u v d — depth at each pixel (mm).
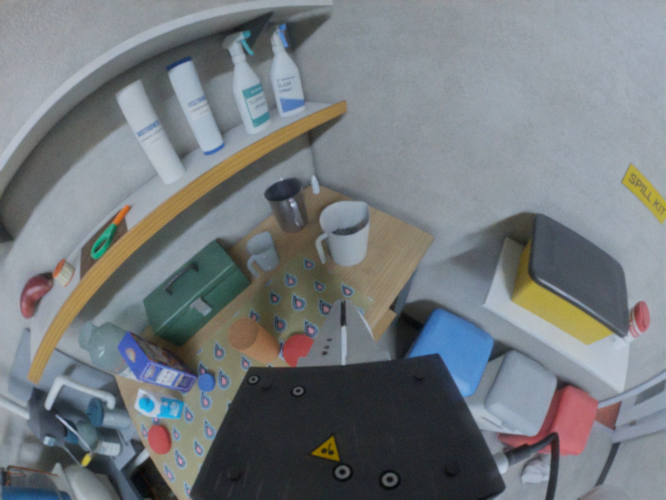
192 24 219
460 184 588
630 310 251
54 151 219
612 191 260
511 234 564
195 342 601
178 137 493
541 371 668
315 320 618
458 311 998
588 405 472
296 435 79
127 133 375
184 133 501
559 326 376
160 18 250
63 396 324
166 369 423
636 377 267
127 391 489
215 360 562
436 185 650
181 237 645
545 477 490
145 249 555
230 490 51
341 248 640
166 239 603
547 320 397
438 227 760
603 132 212
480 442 60
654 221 161
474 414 807
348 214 717
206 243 737
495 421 686
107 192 396
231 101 556
